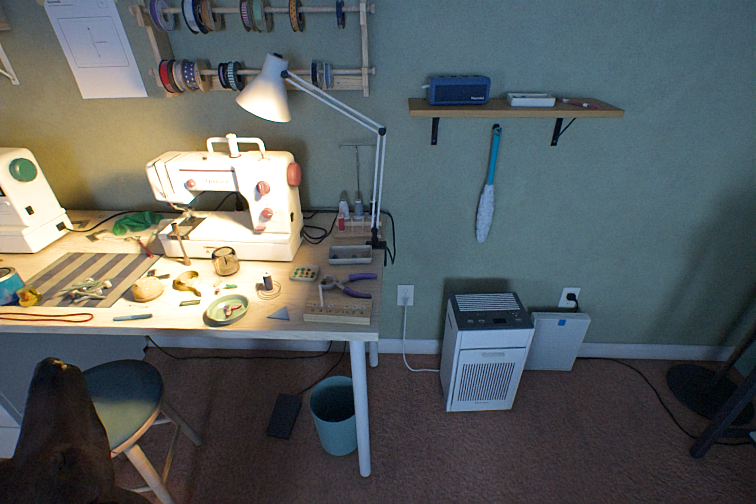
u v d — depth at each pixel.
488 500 1.218
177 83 1.056
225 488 1.256
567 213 1.350
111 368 1.111
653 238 1.391
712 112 1.146
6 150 1.075
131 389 1.047
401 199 1.347
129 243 1.190
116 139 1.268
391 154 1.258
